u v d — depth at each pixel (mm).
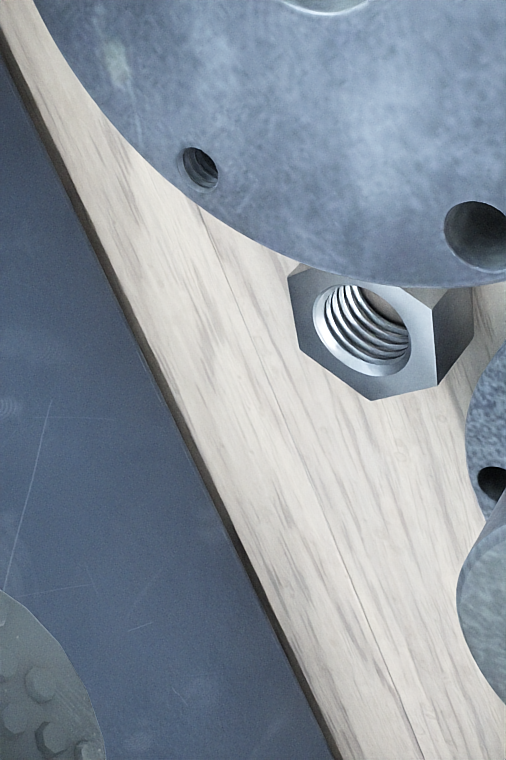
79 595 256
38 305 241
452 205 132
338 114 134
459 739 305
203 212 233
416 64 123
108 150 238
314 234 148
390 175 135
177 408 283
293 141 140
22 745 90
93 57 151
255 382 258
